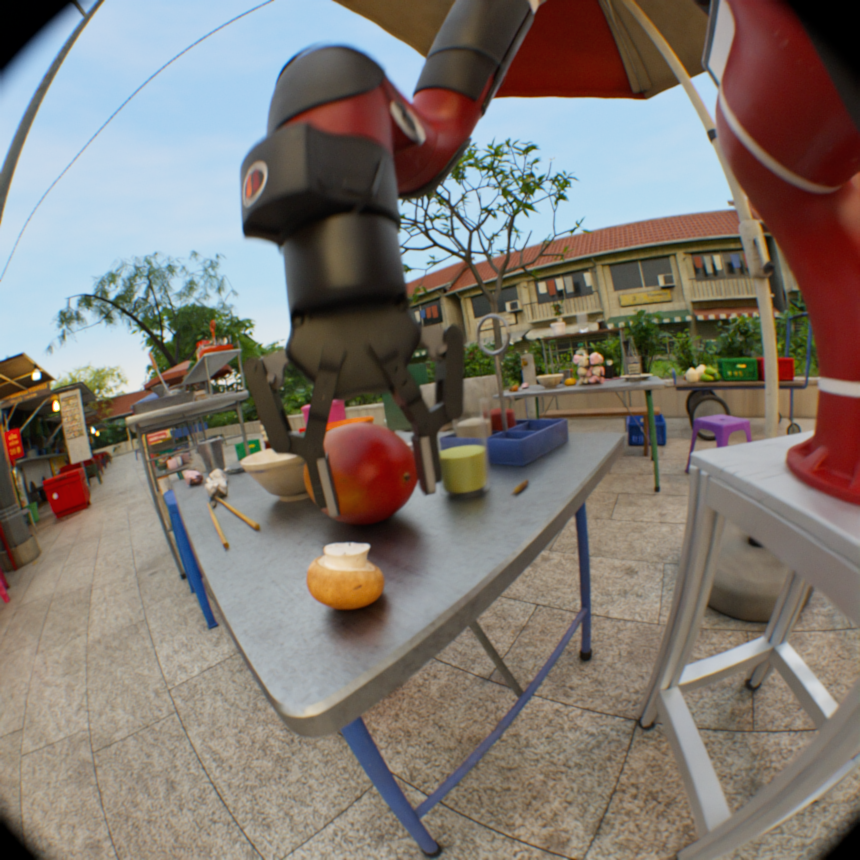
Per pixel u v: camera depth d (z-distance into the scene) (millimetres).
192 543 320
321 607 197
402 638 162
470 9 144
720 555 666
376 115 143
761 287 497
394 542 280
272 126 133
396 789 228
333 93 121
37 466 3832
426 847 244
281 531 334
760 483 206
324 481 194
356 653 153
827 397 159
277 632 172
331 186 133
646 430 1877
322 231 149
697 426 1411
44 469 4229
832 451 153
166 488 1577
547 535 273
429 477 211
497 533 266
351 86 123
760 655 326
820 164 60
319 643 162
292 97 121
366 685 136
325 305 167
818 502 143
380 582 192
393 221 178
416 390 195
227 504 442
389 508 291
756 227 438
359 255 155
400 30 703
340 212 154
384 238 163
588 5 508
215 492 499
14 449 2204
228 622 181
